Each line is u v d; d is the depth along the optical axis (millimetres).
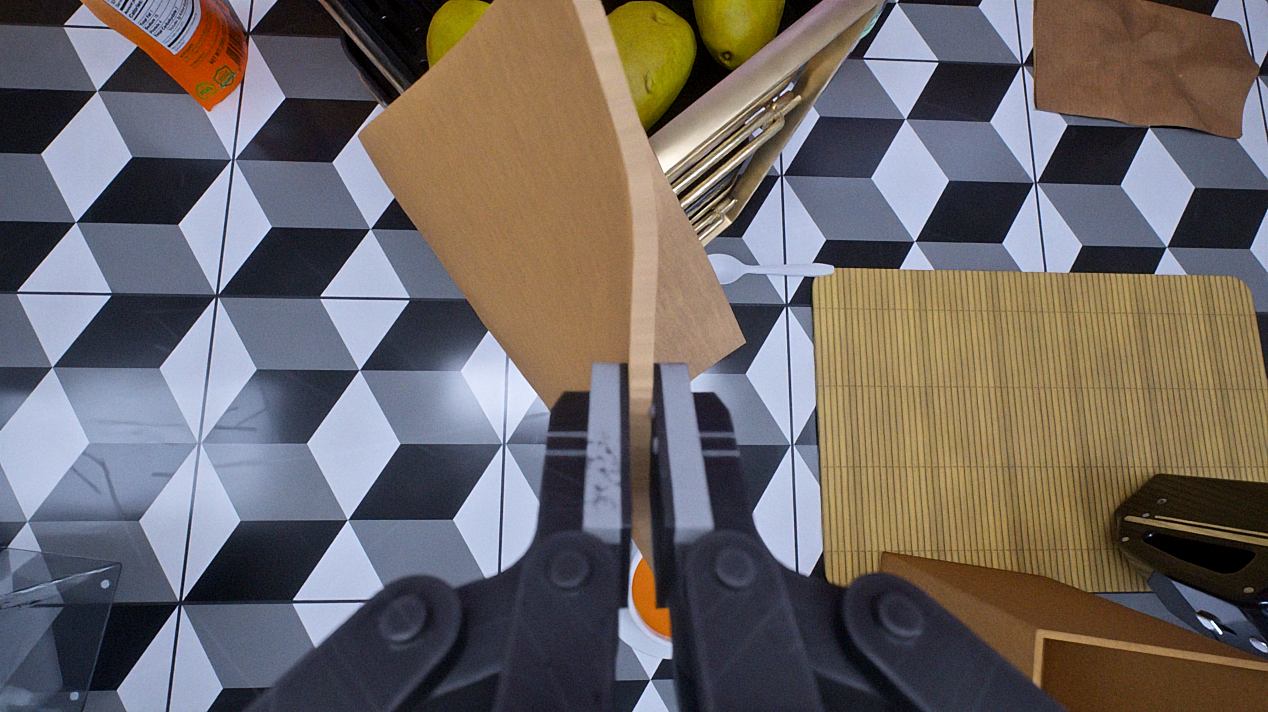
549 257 147
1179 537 497
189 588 525
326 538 538
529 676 60
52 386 546
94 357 552
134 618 519
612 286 118
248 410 552
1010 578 521
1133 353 608
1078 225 632
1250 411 605
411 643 62
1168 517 520
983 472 579
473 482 554
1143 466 589
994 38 663
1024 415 590
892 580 70
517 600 67
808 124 632
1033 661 360
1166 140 654
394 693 58
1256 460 597
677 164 266
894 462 575
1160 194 643
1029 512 575
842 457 573
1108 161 646
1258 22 686
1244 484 498
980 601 416
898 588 69
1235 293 625
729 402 580
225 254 574
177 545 530
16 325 552
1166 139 655
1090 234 631
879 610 65
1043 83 654
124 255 568
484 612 70
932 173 632
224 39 569
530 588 68
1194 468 592
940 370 593
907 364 592
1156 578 499
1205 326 617
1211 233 639
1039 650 360
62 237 568
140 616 519
